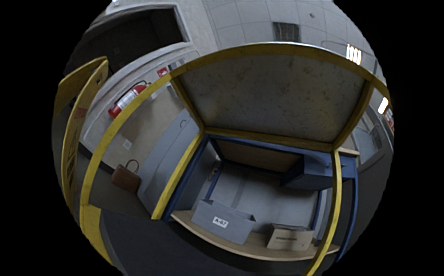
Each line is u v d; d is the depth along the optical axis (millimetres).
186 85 406
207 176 1095
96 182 205
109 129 162
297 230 263
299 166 445
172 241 158
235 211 643
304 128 324
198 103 482
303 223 448
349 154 247
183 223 373
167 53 828
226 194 910
